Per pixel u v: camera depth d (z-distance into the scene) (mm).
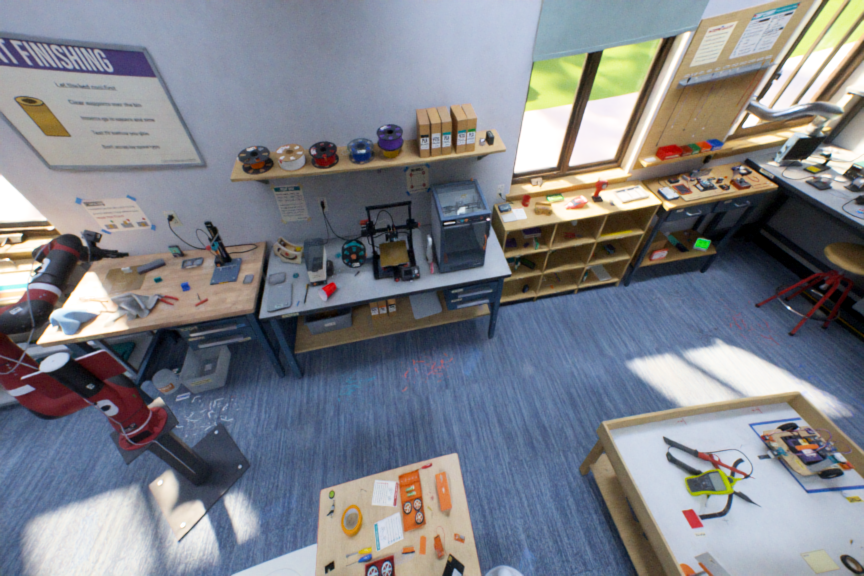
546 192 3256
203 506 2574
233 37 2117
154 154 2414
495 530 2467
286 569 2356
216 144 2437
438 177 2920
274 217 2841
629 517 2379
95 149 2356
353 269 2835
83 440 2898
